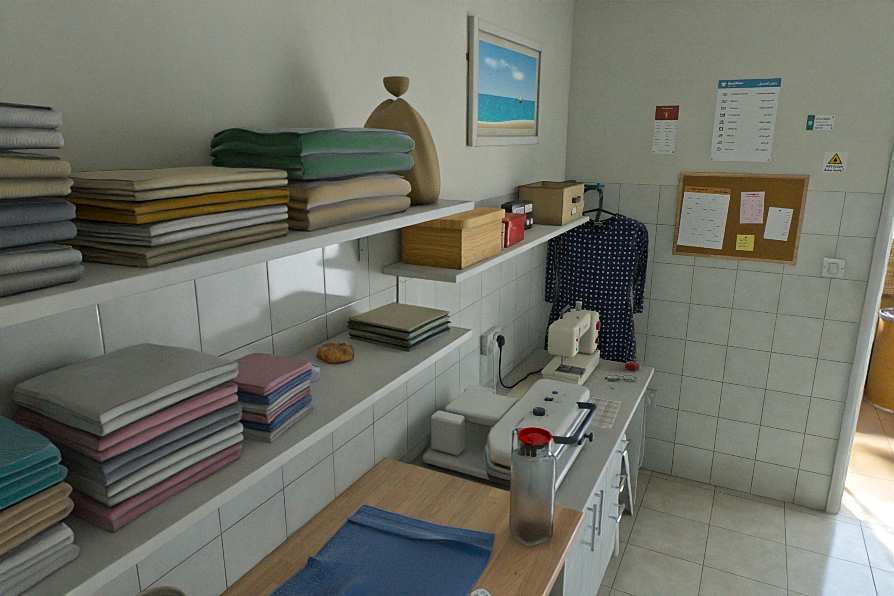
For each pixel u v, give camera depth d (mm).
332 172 1121
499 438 1878
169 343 1162
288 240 997
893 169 2655
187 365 932
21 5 868
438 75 1959
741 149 2910
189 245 850
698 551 2812
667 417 3376
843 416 2965
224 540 1355
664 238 3167
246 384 1054
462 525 1601
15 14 863
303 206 1073
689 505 3161
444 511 1661
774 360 3061
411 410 2070
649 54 3002
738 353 3131
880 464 3558
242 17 1224
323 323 1580
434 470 2052
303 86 1406
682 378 3290
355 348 1531
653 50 2989
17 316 628
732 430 3232
